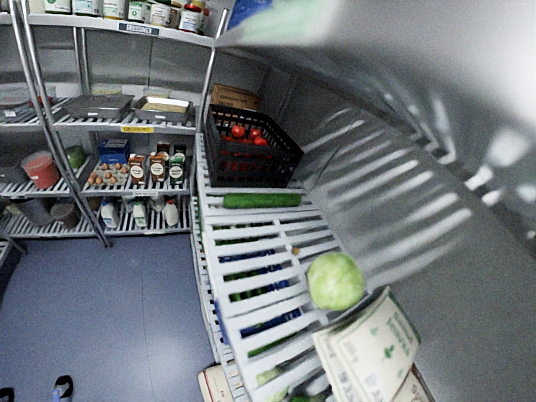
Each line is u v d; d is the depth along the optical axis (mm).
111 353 617
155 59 735
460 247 287
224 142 434
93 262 920
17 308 412
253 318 307
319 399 405
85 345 560
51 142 436
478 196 226
